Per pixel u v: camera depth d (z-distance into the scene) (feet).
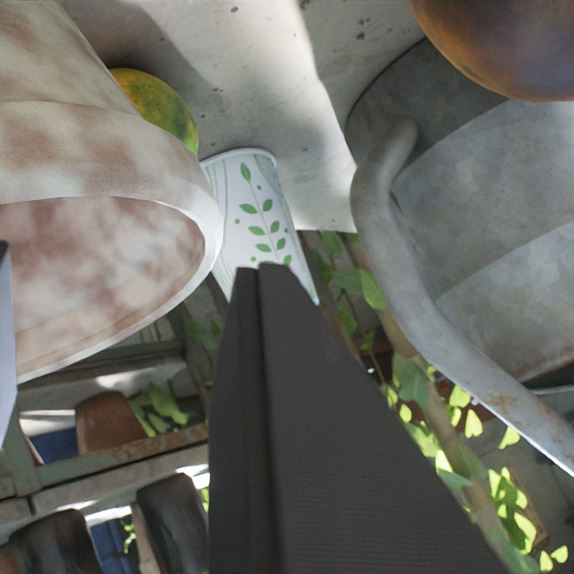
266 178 1.604
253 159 1.599
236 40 1.226
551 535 22.888
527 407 1.248
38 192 0.541
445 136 1.422
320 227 2.285
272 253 1.541
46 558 3.053
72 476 3.164
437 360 1.220
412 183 1.498
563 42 0.852
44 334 0.976
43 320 0.978
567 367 1.824
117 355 5.532
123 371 5.593
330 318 5.060
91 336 0.967
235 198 1.558
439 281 1.498
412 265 1.246
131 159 0.596
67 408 5.917
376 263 1.253
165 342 5.924
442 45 0.965
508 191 1.362
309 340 0.197
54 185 0.546
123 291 0.958
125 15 1.068
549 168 1.341
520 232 1.349
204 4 1.112
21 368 0.958
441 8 0.893
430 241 1.491
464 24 0.882
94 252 0.946
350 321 5.896
